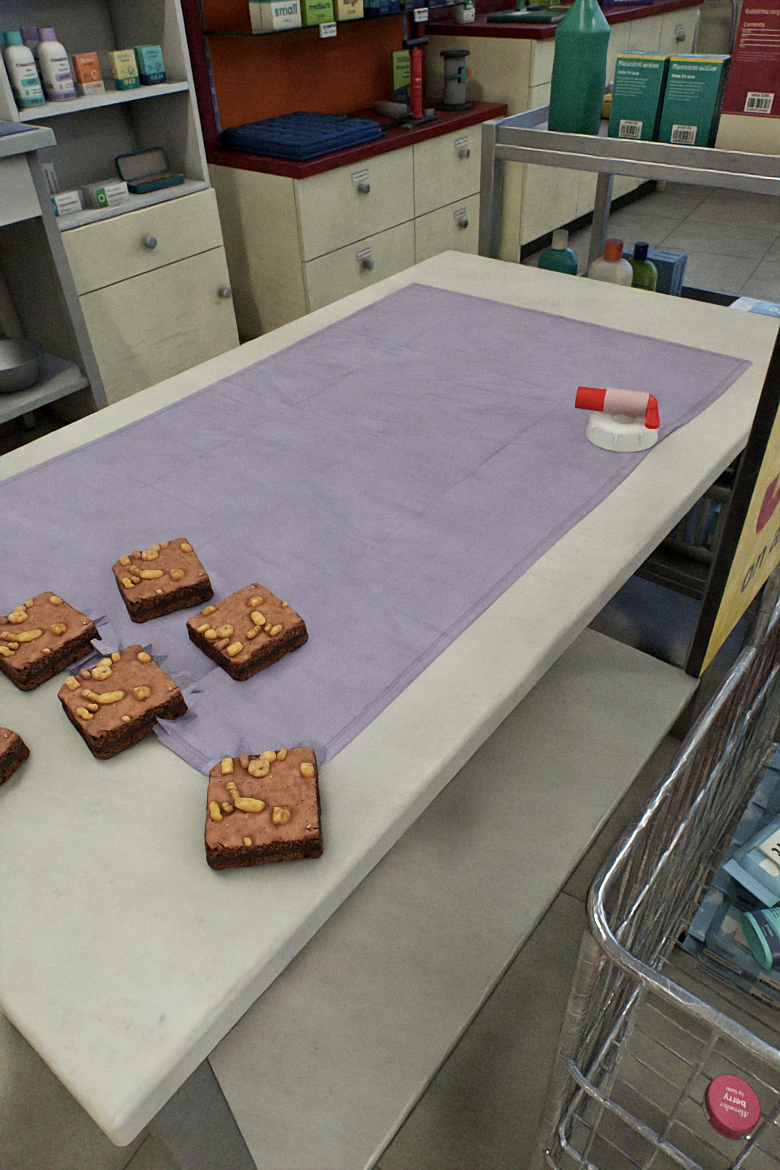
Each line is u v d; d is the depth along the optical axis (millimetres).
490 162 1278
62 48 1941
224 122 2642
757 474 321
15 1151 1007
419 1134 1006
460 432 836
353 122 2601
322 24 2469
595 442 805
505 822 1153
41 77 1995
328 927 1041
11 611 639
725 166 1073
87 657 589
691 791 1383
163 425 871
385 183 2742
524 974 1153
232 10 2515
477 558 670
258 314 2862
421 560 671
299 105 2854
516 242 3400
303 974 996
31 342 2071
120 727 515
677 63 1100
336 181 2563
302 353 1005
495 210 1328
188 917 436
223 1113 494
